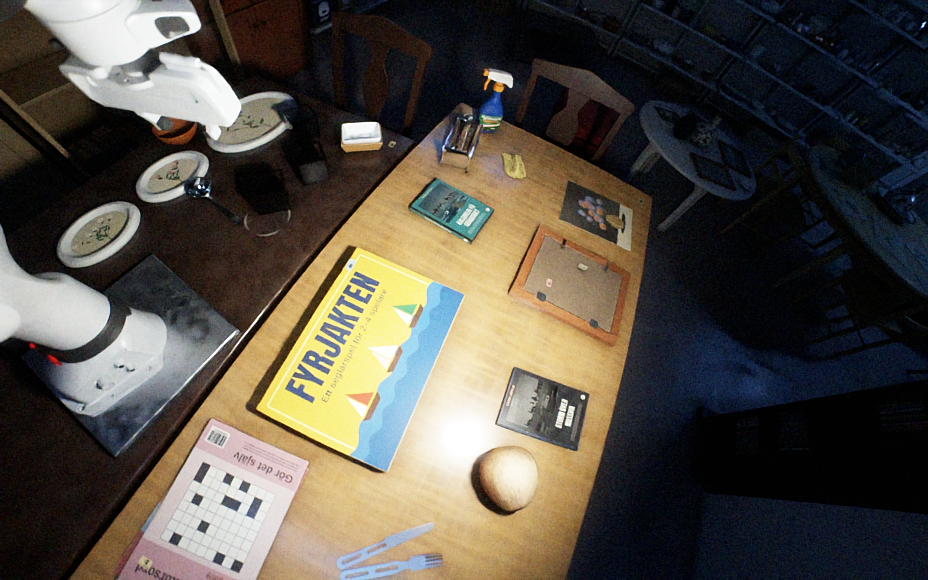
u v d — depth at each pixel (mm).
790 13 2604
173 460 500
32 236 616
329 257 767
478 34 3101
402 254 814
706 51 3178
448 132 1069
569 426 686
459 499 586
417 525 548
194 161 807
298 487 530
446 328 704
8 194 1065
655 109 1955
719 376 1754
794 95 3091
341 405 583
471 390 696
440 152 1014
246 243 743
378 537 525
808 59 2740
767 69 2815
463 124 1021
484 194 966
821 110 3019
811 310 2256
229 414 560
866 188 1989
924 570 638
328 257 766
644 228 1061
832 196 1720
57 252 600
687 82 3389
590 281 878
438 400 671
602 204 1062
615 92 1160
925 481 717
